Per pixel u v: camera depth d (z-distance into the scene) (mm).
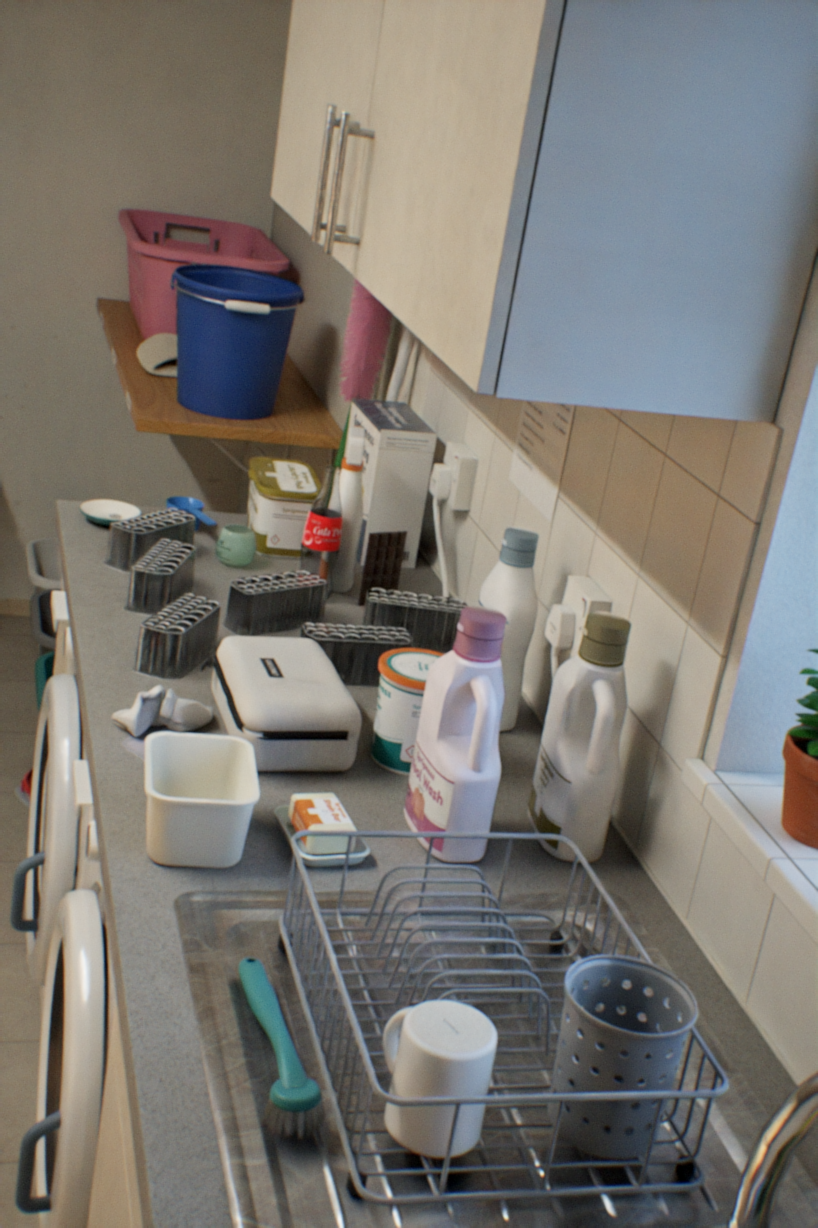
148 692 1984
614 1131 1340
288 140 2520
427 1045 1295
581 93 1472
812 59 1514
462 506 2560
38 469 4447
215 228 4276
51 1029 2243
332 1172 1314
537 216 1505
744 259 1573
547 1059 1503
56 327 4314
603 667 1804
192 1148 1312
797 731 1585
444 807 1779
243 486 4564
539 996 1476
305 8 2441
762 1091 1507
